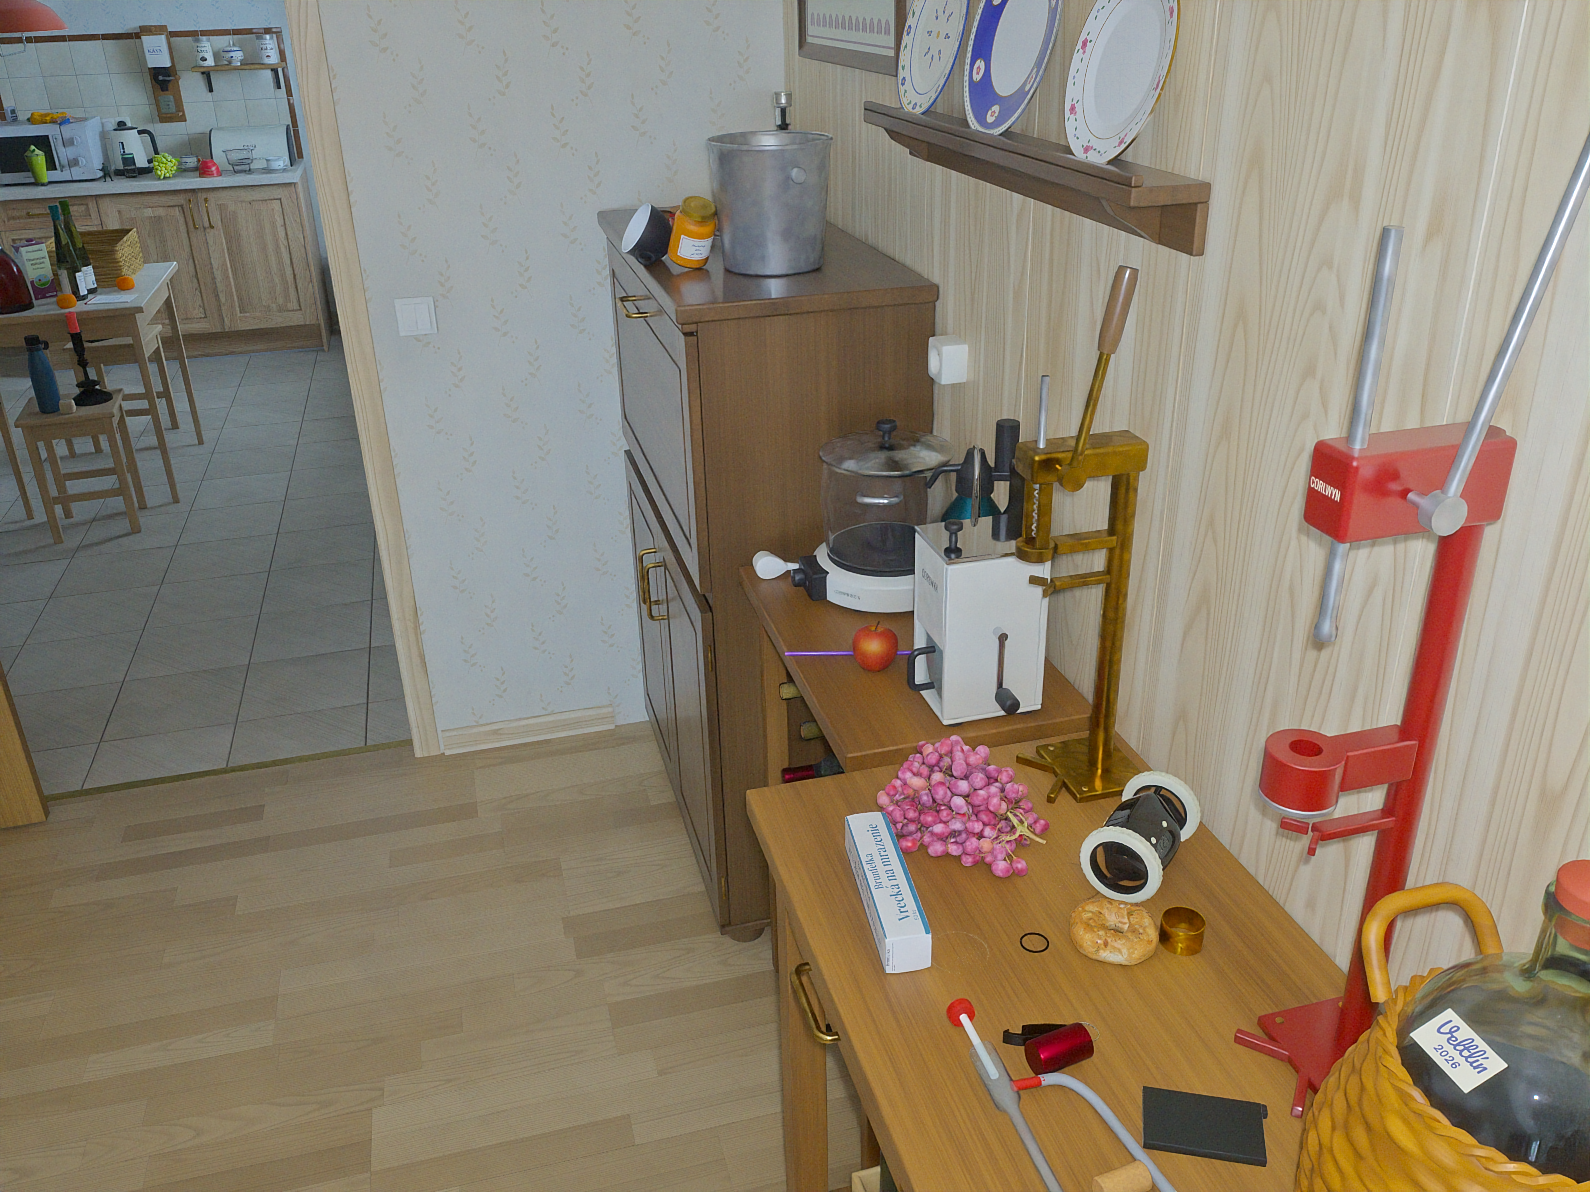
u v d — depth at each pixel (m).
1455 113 1.012
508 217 2.810
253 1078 2.333
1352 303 1.159
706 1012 2.459
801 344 2.105
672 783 2.992
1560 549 0.971
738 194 2.132
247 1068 2.354
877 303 2.095
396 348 2.860
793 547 2.252
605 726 3.376
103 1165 2.167
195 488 5.042
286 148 6.620
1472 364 1.031
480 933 2.674
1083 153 1.477
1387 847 1.082
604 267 2.908
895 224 2.284
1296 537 1.285
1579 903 0.758
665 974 2.554
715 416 2.116
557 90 2.731
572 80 2.731
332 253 2.741
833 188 2.607
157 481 5.123
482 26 2.644
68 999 2.522
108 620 4.018
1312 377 1.227
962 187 1.974
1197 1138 1.105
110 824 3.045
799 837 1.515
